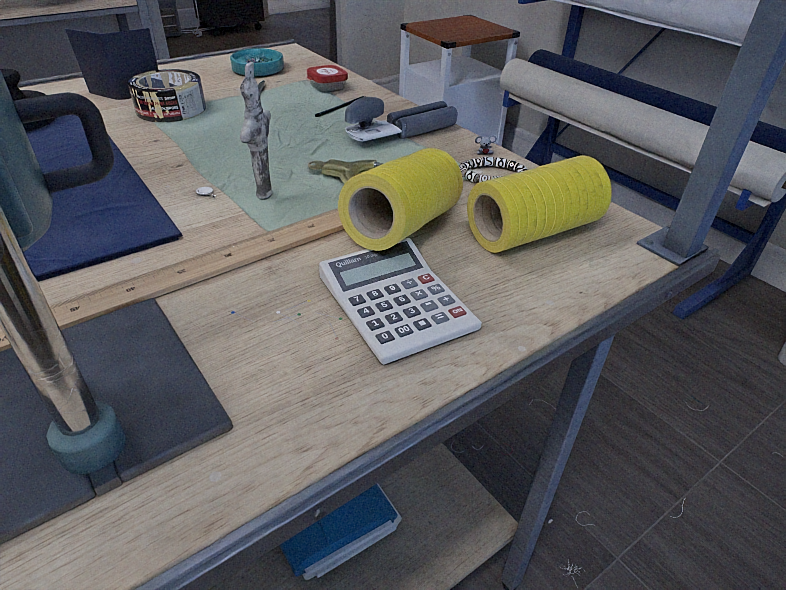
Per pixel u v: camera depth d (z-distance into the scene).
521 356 0.494
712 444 1.497
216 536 0.359
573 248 0.629
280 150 0.803
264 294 0.550
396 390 0.459
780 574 1.231
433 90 2.472
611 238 0.647
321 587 0.990
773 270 2.036
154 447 0.398
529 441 1.488
